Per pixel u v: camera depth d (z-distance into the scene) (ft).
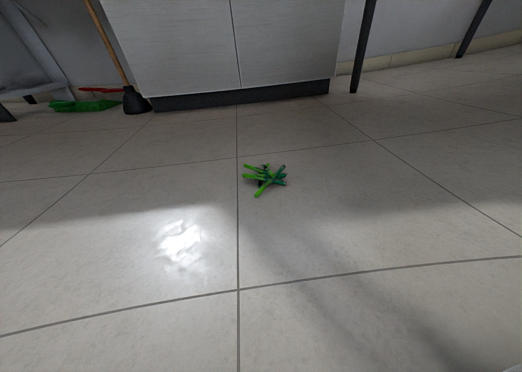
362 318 0.790
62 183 1.791
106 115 3.527
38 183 1.816
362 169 1.607
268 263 1.004
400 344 0.726
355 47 4.638
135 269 1.042
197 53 2.895
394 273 0.921
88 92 4.581
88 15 3.955
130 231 1.261
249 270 0.982
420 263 0.952
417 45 4.781
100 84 4.539
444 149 1.742
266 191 1.477
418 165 1.587
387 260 0.972
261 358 0.717
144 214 1.379
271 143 2.144
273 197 1.415
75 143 2.541
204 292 0.915
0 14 3.865
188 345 0.766
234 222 1.249
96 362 0.761
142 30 2.717
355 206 1.279
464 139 1.845
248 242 1.117
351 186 1.445
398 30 4.574
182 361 0.732
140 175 1.810
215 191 1.527
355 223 1.168
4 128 3.124
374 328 0.764
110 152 2.263
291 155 1.892
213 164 1.872
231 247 1.099
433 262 0.953
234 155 1.987
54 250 1.195
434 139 1.898
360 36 3.058
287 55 3.021
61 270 1.083
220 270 0.994
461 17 4.619
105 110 3.811
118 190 1.642
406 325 0.767
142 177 1.779
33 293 1.000
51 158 2.221
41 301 0.964
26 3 3.858
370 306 0.821
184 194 1.528
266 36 2.870
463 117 2.221
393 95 3.136
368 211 1.236
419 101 2.787
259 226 1.206
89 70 4.392
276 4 2.704
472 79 3.310
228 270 0.991
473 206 1.210
